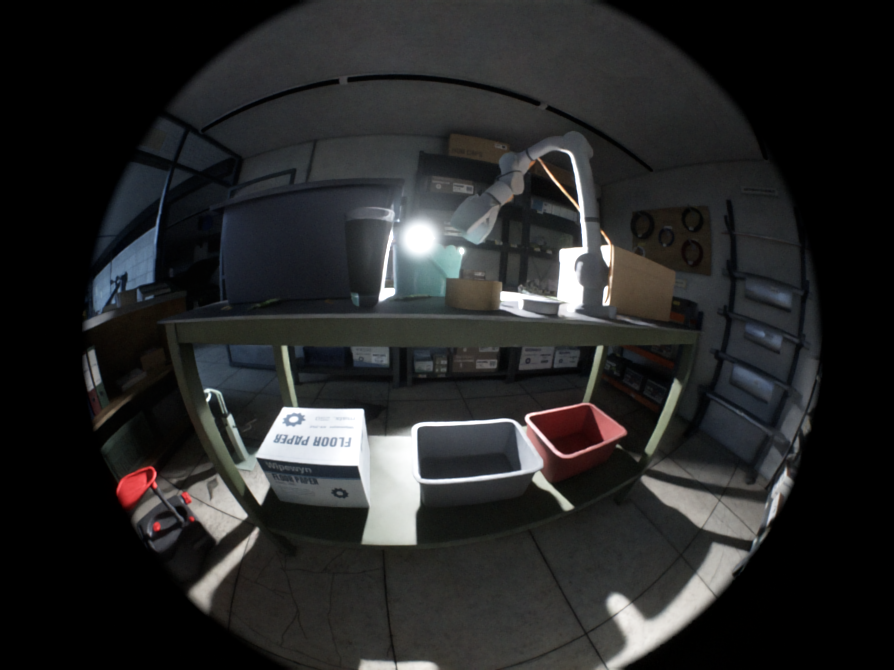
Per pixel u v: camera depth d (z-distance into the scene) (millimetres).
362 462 634
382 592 422
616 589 320
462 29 408
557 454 691
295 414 711
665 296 601
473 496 642
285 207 339
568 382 2240
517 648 196
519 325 360
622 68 368
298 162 1586
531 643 206
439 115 1427
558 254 1945
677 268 1430
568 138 386
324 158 1651
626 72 384
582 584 406
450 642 244
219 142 799
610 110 853
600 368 1091
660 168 1273
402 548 493
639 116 746
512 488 657
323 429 668
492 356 2106
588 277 429
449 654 192
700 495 552
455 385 2103
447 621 332
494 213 584
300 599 279
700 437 1033
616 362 2034
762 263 472
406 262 528
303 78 603
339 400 1660
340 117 1267
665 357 1409
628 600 241
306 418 704
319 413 750
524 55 579
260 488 702
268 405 1389
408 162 1861
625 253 534
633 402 1762
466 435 886
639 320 508
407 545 490
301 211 354
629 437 1275
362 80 804
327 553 525
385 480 740
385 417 1532
